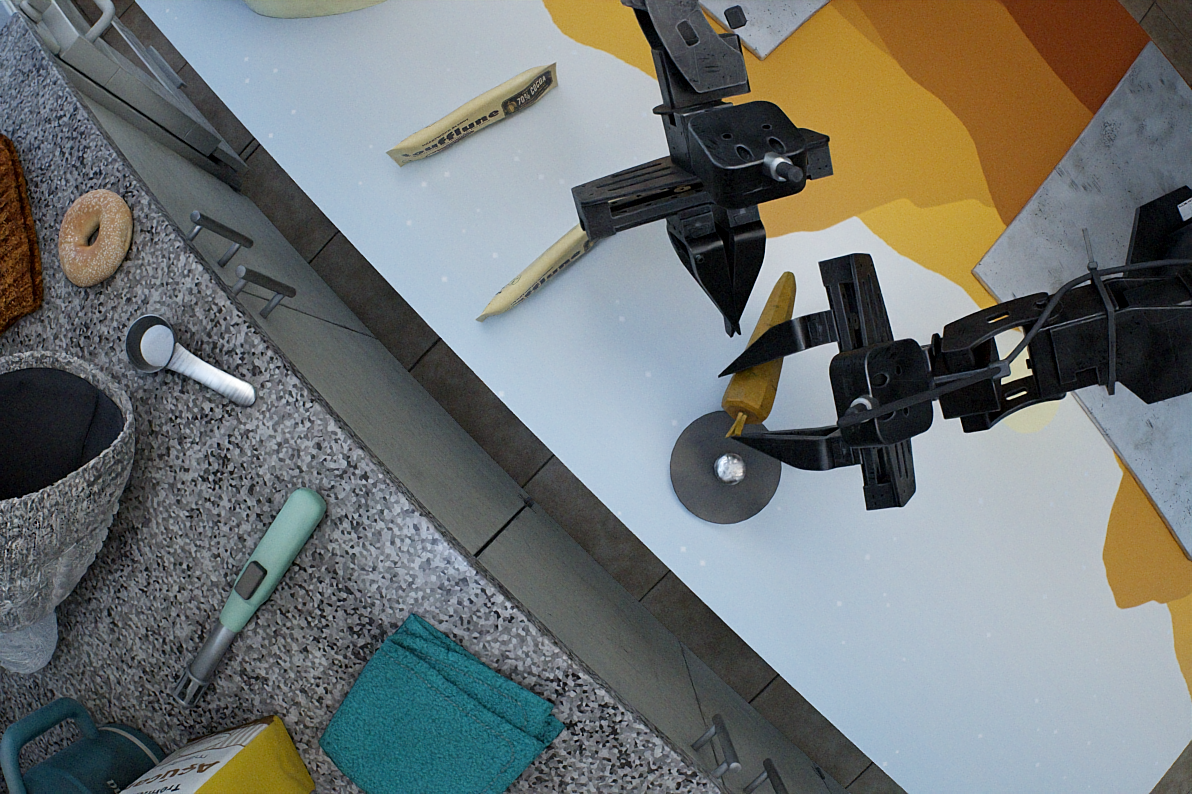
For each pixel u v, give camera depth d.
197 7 0.697
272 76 0.694
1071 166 0.685
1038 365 0.402
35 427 0.549
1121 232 0.683
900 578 0.681
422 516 0.593
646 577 1.465
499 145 0.692
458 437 1.257
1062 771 0.674
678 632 1.462
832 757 1.454
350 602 0.589
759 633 0.679
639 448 0.684
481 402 1.475
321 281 1.348
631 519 0.682
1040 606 0.680
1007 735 0.676
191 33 0.696
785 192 0.362
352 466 0.593
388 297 1.481
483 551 0.817
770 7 0.688
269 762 0.527
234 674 0.586
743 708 1.267
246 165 1.351
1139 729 0.675
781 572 0.681
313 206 1.487
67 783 0.449
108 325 0.596
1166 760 0.674
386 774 0.558
